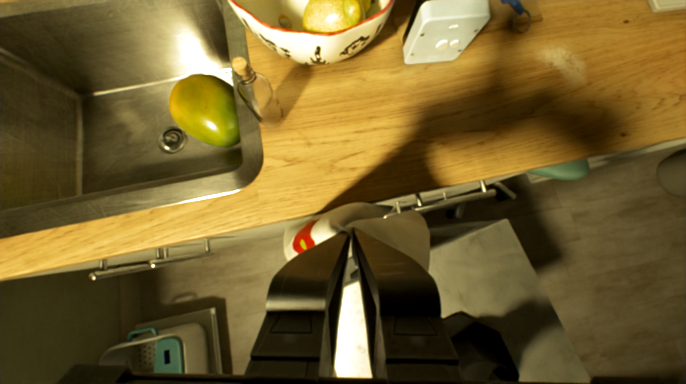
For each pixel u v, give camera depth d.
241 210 0.293
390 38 0.342
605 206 1.209
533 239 1.175
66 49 0.404
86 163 0.469
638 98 0.326
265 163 0.305
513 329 0.440
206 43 0.445
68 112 0.470
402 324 0.063
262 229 0.523
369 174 0.303
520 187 1.225
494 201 1.210
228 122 0.389
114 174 0.465
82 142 0.478
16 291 0.716
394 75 0.330
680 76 0.333
